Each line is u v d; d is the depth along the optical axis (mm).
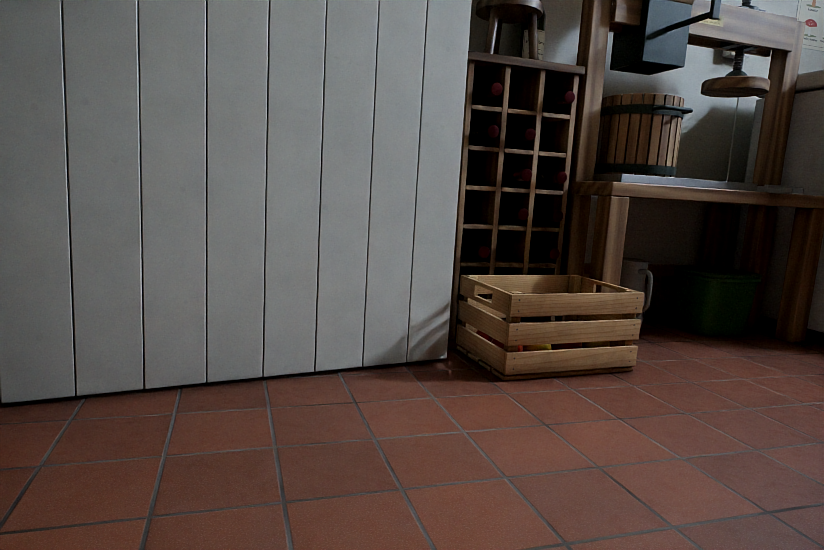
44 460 809
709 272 1791
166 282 1058
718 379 1365
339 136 1163
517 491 800
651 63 1752
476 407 1100
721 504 797
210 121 1047
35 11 902
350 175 1188
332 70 1134
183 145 1032
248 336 1145
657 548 688
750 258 1916
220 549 639
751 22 1713
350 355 1257
